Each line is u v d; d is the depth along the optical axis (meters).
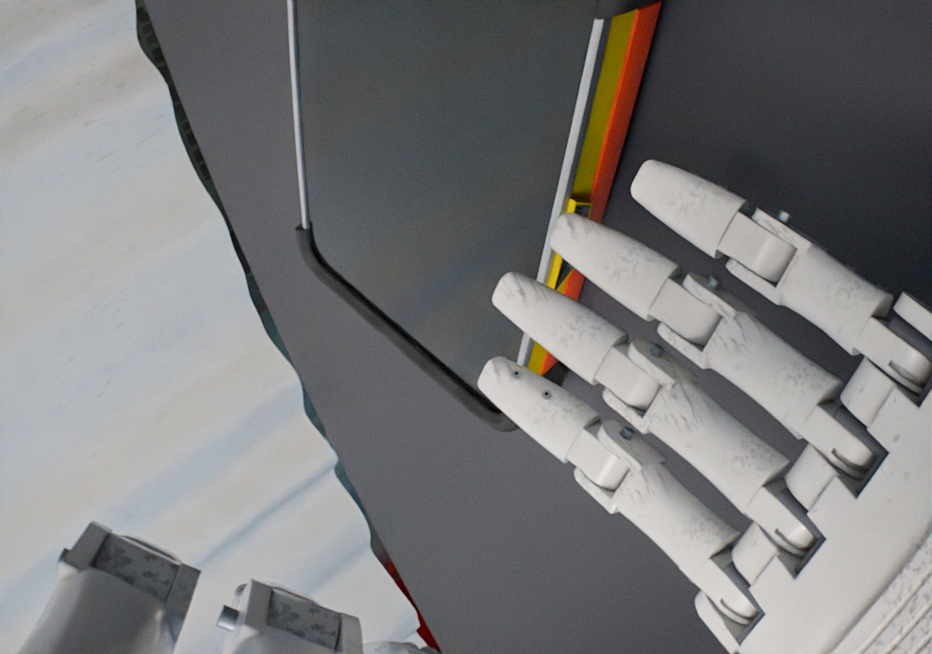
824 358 0.216
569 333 0.172
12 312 0.449
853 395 0.128
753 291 0.225
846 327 0.130
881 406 0.122
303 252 0.359
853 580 0.116
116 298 0.493
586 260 0.167
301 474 0.614
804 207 0.195
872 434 0.121
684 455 0.156
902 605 0.104
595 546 0.387
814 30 0.164
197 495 0.577
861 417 0.125
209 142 0.480
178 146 0.519
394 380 0.458
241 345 0.584
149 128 0.496
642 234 0.248
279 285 0.518
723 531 0.151
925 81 0.148
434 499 0.519
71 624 0.056
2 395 0.449
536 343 0.279
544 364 0.301
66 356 0.478
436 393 0.426
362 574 0.720
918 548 0.105
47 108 0.449
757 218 0.144
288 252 0.475
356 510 0.670
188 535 0.562
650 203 0.157
